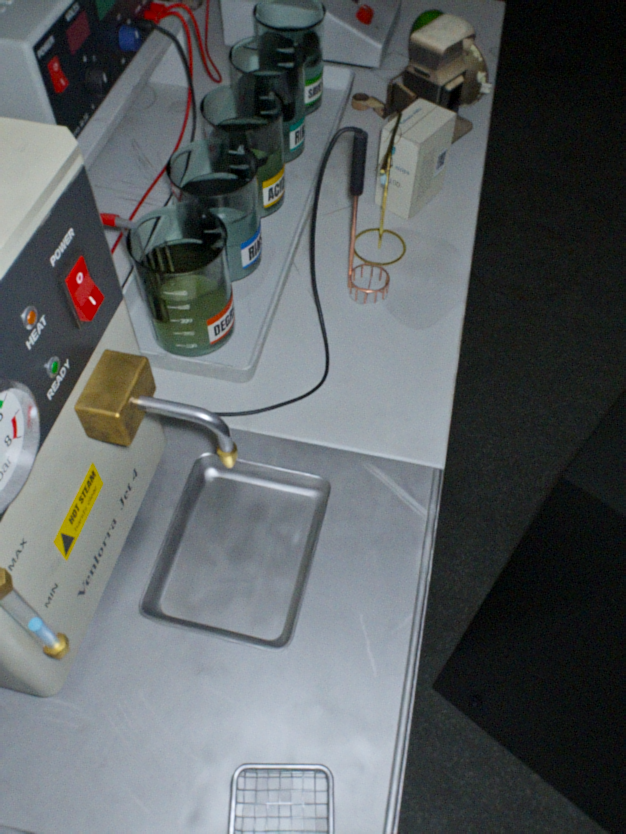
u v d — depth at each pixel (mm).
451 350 699
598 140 2436
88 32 685
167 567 558
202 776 477
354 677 516
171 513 591
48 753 484
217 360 681
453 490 1632
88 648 526
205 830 459
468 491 1631
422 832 1236
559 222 2183
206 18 1031
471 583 1502
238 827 460
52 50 632
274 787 474
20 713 499
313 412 653
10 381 326
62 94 661
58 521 432
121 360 442
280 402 659
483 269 2058
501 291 2007
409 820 1246
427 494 605
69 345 399
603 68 2708
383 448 631
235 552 569
